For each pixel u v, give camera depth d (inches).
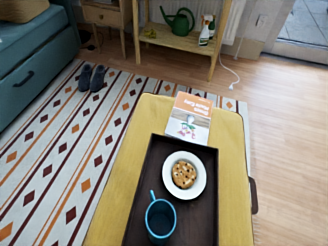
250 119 54.07
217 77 65.39
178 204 22.40
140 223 21.01
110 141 47.74
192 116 30.52
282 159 46.68
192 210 22.05
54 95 56.96
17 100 47.68
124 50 66.90
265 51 75.05
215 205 21.82
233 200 23.34
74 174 42.14
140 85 61.04
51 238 34.68
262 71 68.59
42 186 40.30
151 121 30.39
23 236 34.80
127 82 61.73
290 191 41.89
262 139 50.11
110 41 77.30
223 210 22.54
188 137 28.00
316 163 46.44
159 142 27.58
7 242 34.24
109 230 21.04
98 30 82.60
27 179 41.11
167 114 31.41
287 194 41.45
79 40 67.02
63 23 57.26
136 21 57.36
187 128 29.01
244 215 22.37
